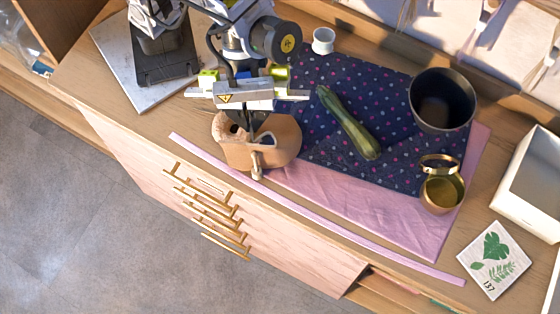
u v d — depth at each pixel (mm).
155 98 1051
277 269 1820
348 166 999
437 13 946
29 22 1021
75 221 1890
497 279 907
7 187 1942
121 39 1107
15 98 1984
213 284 1803
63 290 1792
